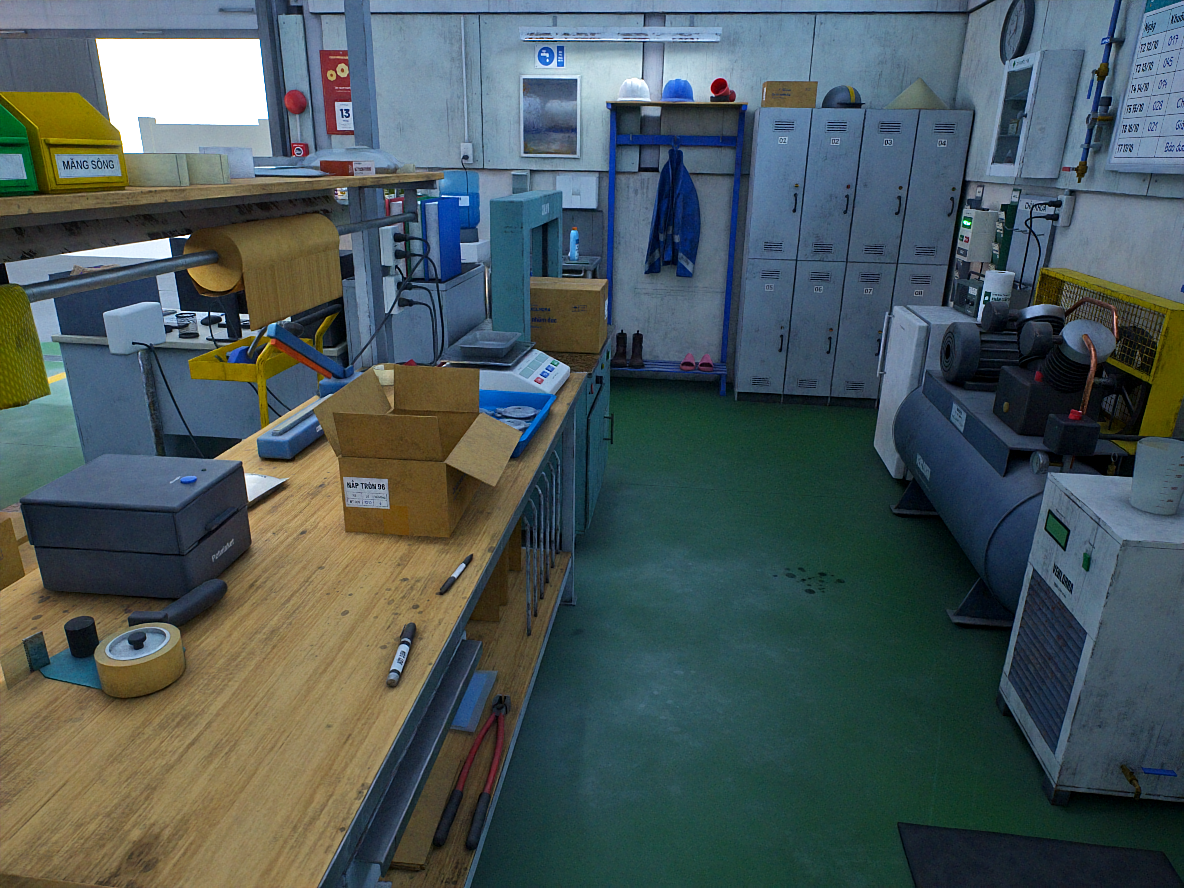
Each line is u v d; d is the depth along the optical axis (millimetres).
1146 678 1841
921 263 4790
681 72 5015
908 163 4615
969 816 1952
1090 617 1853
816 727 2248
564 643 2612
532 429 1917
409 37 5145
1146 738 1893
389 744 961
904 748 2174
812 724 2259
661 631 2688
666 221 5280
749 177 5165
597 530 3403
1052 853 1840
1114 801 2006
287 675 1083
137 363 3447
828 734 2221
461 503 1563
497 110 5228
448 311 3258
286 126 5459
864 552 3257
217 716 1002
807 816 1943
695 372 5323
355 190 2439
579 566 3103
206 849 812
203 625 1193
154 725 985
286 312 1625
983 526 2526
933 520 3559
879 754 2150
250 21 5198
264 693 1047
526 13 5192
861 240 4789
